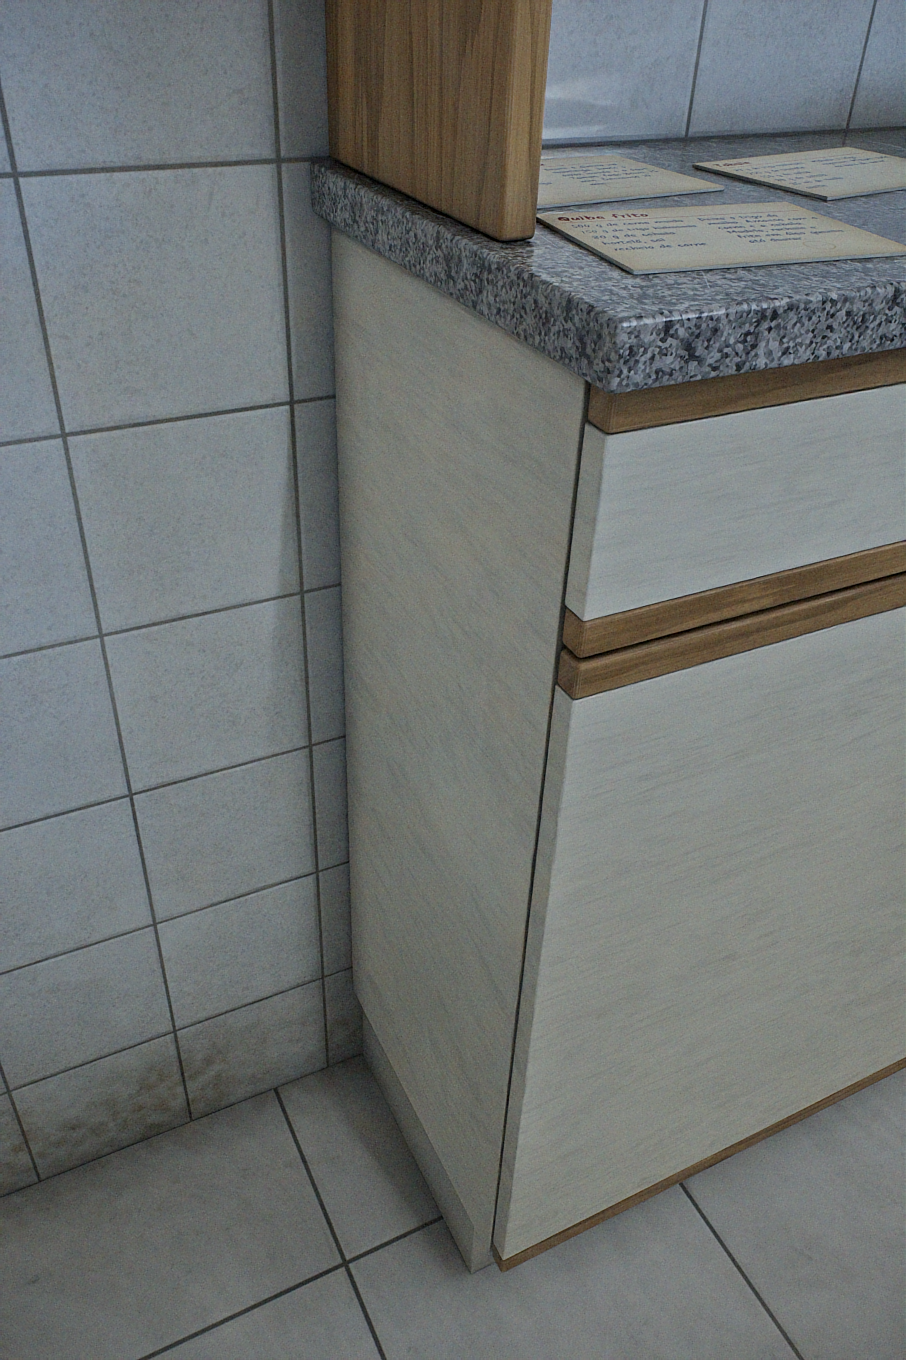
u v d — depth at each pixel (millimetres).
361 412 693
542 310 446
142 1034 994
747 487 504
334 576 814
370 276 628
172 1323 941
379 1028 1032
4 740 762
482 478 558
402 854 836
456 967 782
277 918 992
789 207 564
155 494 713
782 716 619
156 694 799
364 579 764
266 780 894
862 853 756
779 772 650
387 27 536
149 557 736
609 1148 830
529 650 556
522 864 629
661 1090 816
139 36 570
